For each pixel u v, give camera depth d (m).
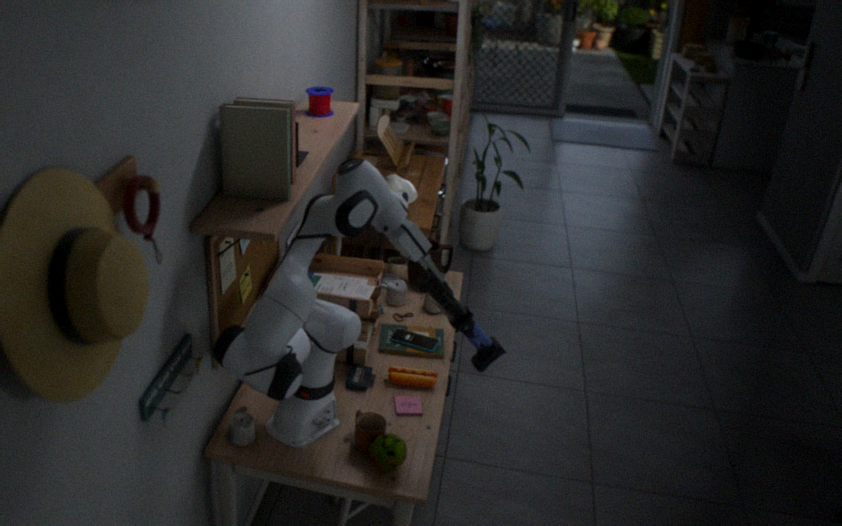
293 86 2.395
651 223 4.426
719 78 4.876
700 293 3.641
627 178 5.094
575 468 2.652
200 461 1.978
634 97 6.900
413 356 2.244
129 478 1.540
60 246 1.062
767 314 3.393
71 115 1.149
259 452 1.923
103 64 1.221
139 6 1.313
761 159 4.986
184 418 1.813
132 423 1.519
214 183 1.800
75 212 1.128
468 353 3.396
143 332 1.514
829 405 2.735
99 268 1.030
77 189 1.146
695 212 4.512
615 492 2.512
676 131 5.263
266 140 1.699
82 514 1.352
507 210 4.756
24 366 1.022
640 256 4.059
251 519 2.591
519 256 4.188
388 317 2.452
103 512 1.438
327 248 3.016
